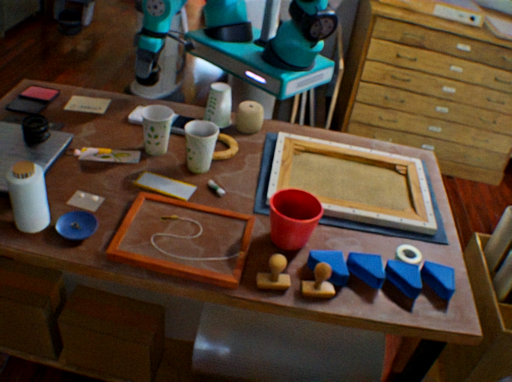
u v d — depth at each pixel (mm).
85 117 1355
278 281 951
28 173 893
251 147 1345
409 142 2758
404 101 2616
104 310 1230
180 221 1051
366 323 928
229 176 1227
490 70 2439
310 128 1474
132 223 1024
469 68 2452
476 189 2770
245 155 1310
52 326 1233
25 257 942
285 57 1606
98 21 4055
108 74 3262
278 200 1055
